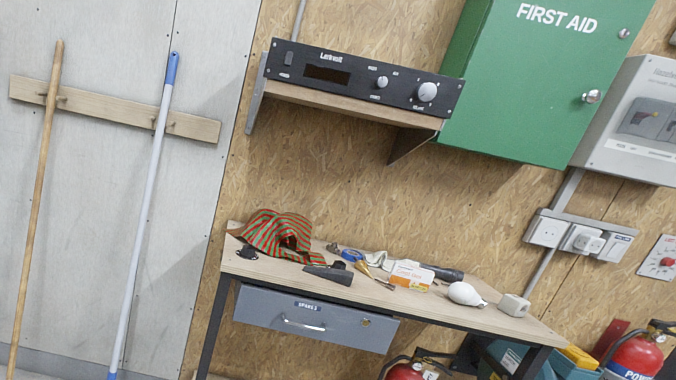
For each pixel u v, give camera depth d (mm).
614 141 1025
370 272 1074
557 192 1165
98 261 1374
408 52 1066
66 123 1211
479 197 1189
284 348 1441
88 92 1152
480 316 937
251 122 1162
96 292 1421
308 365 1460
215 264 1342
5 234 1366
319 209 1243
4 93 1194
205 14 1073
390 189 1202
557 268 1248
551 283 1267
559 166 998
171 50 1112
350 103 899
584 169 1115
